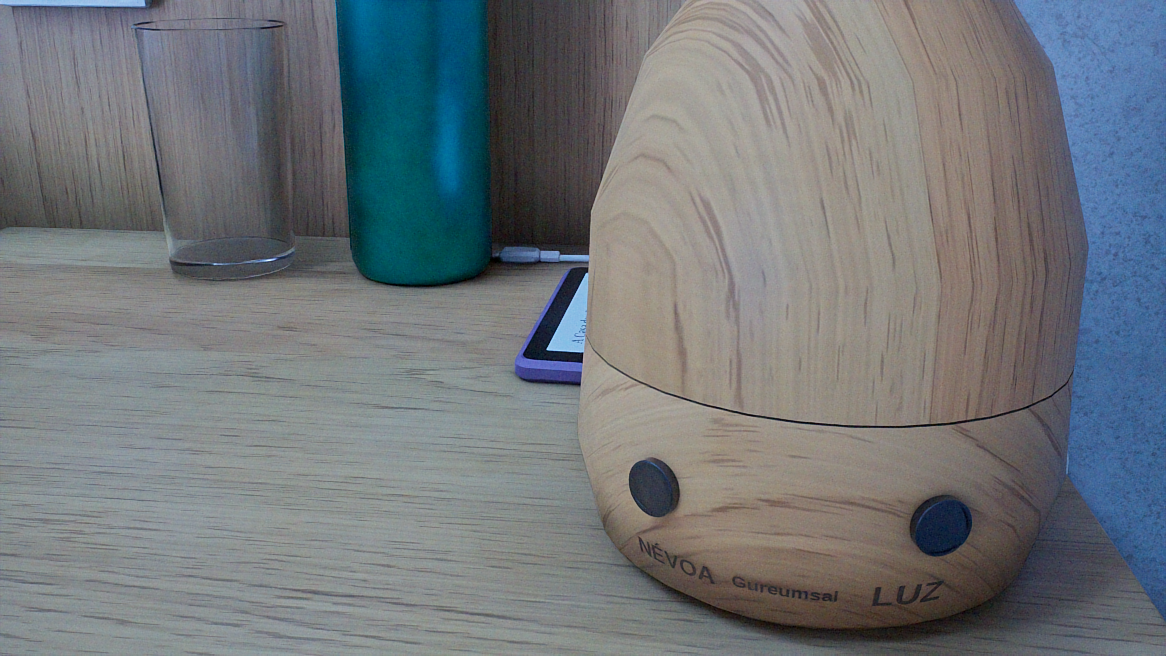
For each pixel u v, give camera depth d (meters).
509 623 0.274
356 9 0.494
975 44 0.239
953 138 0.234
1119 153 0.581
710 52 0.249
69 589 0.287
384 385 0.417
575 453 0.364
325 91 0.594
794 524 0.250
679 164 0.251
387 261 0.526
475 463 0.356
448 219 0.522
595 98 0.581
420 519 0.322
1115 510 0.645
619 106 0.581
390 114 0.502
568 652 0.263
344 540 0.311
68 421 0.384
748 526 0.254
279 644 0.265
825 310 0.236
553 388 0.415
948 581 0.260
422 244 0.522
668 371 0.257
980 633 0.271
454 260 0.530
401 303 0.509
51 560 0.300
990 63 0.239
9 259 0.572
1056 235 0.247
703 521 0.259
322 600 0.283
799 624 0.265
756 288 0.239
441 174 0.514
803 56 0.237
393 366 0.435
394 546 0.308
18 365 0.433
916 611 0.262
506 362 0.440
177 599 0.283
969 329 0.238
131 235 0.618
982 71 0.237
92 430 0.378
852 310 0.235
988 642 0.268
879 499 0.246
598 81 0.578
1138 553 0.653
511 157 0.596
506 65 0.580
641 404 0.266
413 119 0.503
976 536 0.254
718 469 0.254
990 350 0.242
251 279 0.542
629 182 0.265
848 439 0.243
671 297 0.252
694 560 0.267
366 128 0.509
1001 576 0.272
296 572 0.295
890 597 0.258
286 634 0.269
